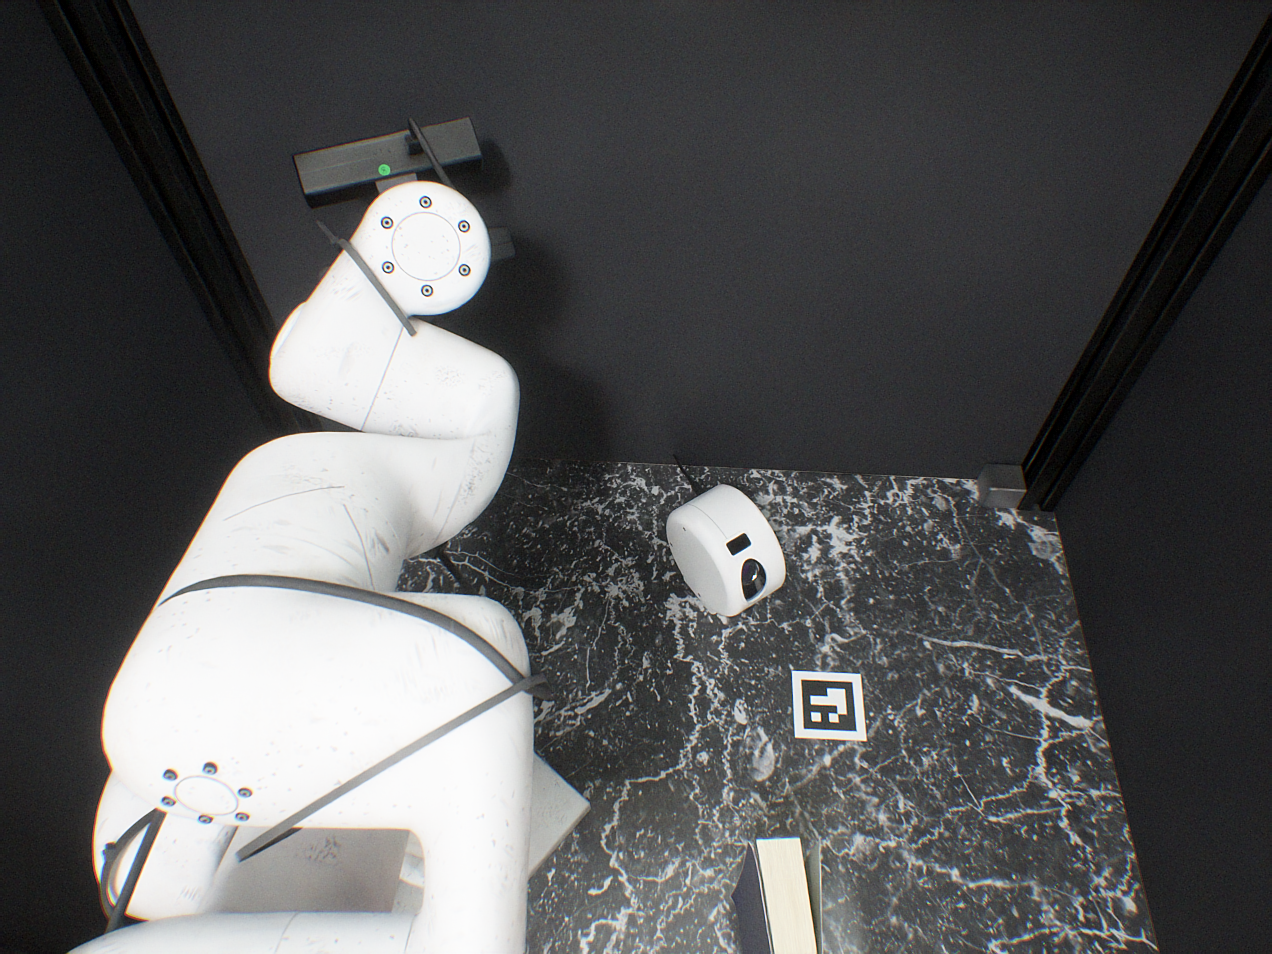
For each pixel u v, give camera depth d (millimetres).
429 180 652
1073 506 972
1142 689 811
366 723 298
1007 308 837
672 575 977
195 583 324
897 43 645
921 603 957
